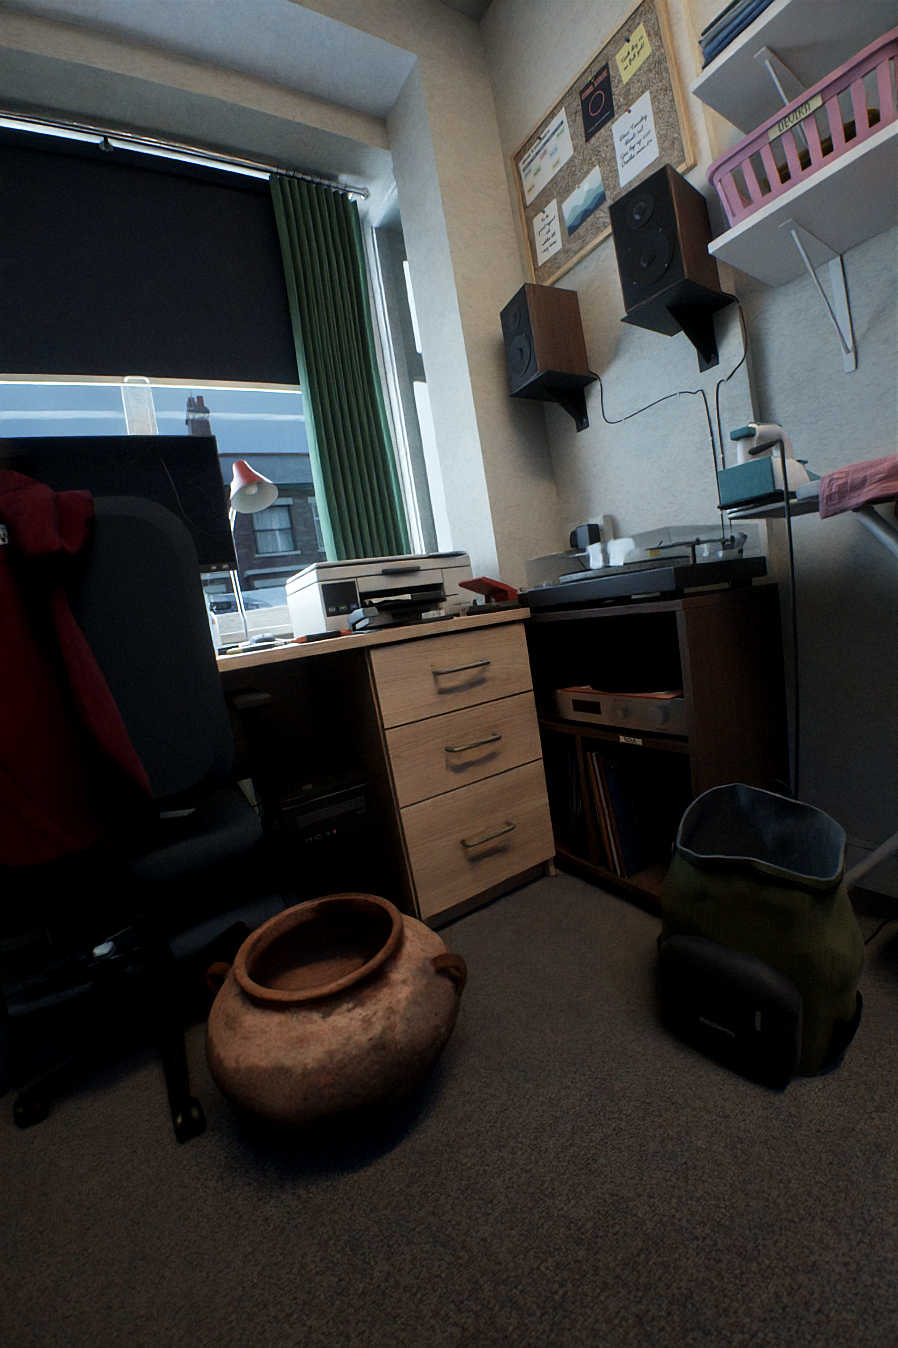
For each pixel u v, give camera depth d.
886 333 0.843
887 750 0.996
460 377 1.465
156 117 1.238
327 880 1.064
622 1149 0.623
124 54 1.095
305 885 1.039
